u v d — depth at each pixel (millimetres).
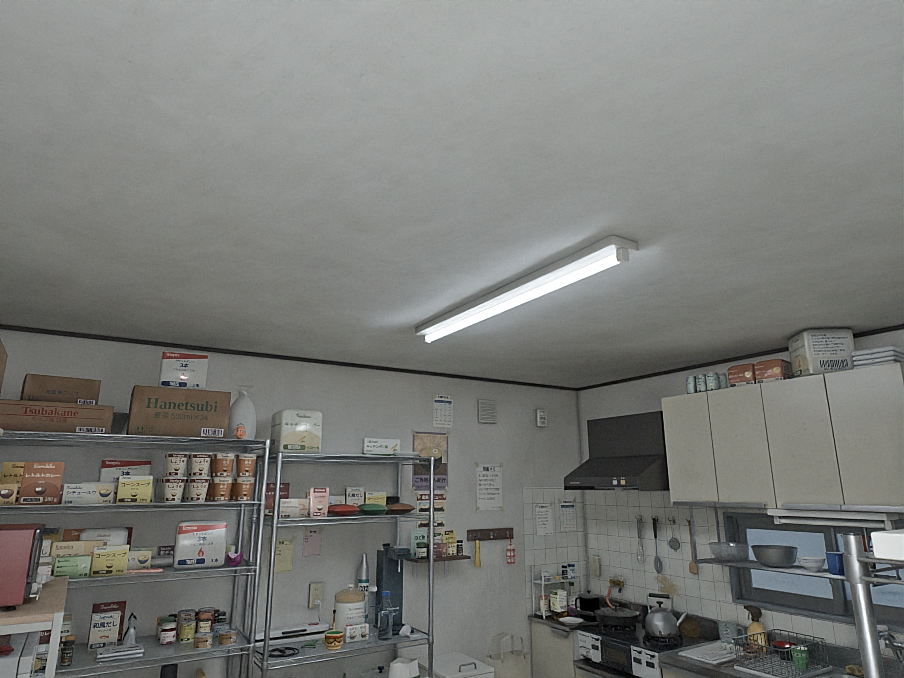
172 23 932
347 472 3384
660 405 3805
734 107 1143
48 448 2665
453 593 3576
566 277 1934
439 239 1755
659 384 3833
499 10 908
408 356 3353
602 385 4248
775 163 1343
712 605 3322
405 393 3691
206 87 1082
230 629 2598
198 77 1055
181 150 1285
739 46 984
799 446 2691
